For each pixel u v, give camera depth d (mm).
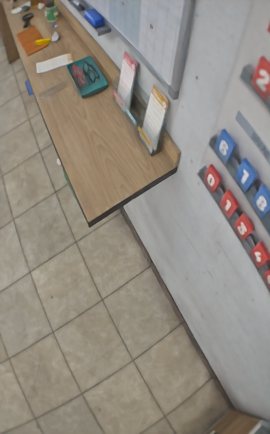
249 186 536
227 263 833
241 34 417
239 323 899
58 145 902
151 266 1736
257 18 355
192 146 763
